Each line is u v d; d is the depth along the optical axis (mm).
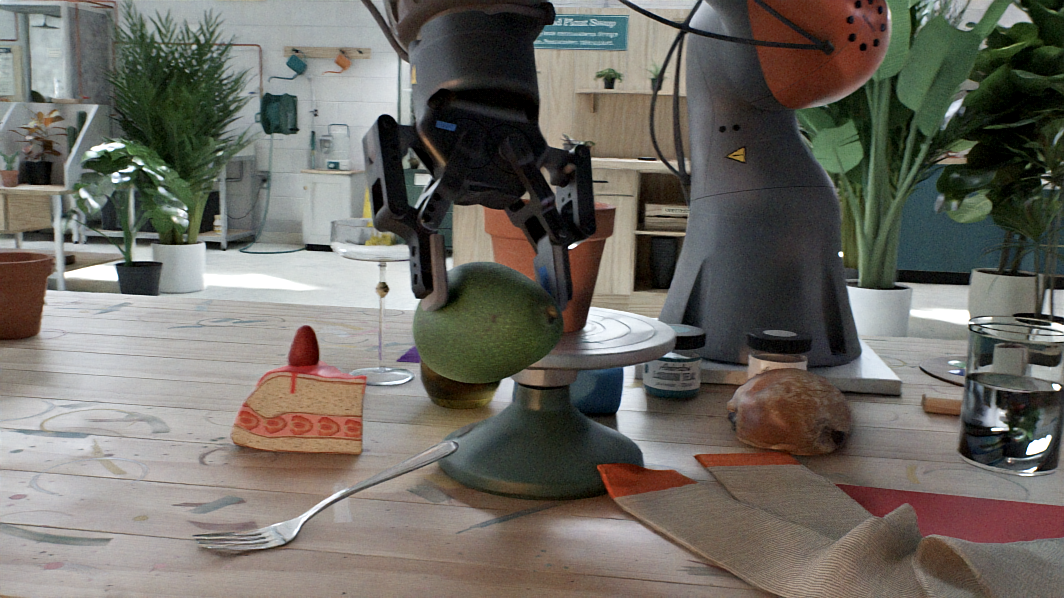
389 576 573
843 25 982
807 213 1059
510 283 519
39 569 569
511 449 723
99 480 711
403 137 540
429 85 549
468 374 532
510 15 572
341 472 743
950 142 4952
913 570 575
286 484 715
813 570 564
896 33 4253
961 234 7087
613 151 5794
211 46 5614
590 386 894
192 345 1149
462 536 633
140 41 5454
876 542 572
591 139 5799
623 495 697
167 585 554
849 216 5426
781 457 797
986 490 747
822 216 1069
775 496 706
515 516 668
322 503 635
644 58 5681
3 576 559
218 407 902
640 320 791
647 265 5859
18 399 908
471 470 715
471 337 515
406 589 558
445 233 7761
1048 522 675
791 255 1058
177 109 5510
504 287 517
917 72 4249
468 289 523
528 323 505
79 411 877
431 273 519
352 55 8079
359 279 6616
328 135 8237
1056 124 4935
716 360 1065
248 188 8412
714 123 1112
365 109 8160
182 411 887
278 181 8365
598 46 5703
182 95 5419
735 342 1058
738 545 623
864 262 4655
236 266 7040
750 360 983
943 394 964
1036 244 4514
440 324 526
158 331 1219
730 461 784
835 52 992
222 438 813
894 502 704
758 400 824
